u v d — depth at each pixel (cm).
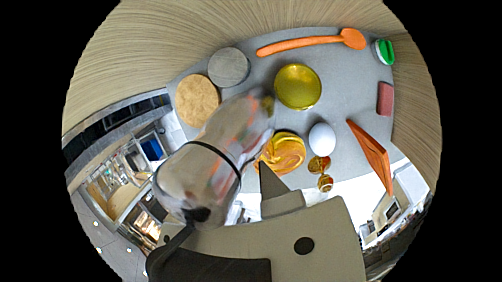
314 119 25.3
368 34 10.0
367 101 19.1
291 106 19.9
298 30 16.6
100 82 5.0
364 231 164.3
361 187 134.0
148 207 293.3
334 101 22.1
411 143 9.7
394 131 17.5
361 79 17.4
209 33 13.0
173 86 28.7
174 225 5.1
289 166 26.8
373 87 16.8
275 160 26.9
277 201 5.4
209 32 12.7
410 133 10.0
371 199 141.3
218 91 26.5
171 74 23.1
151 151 171.4
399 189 76.3
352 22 8.7
